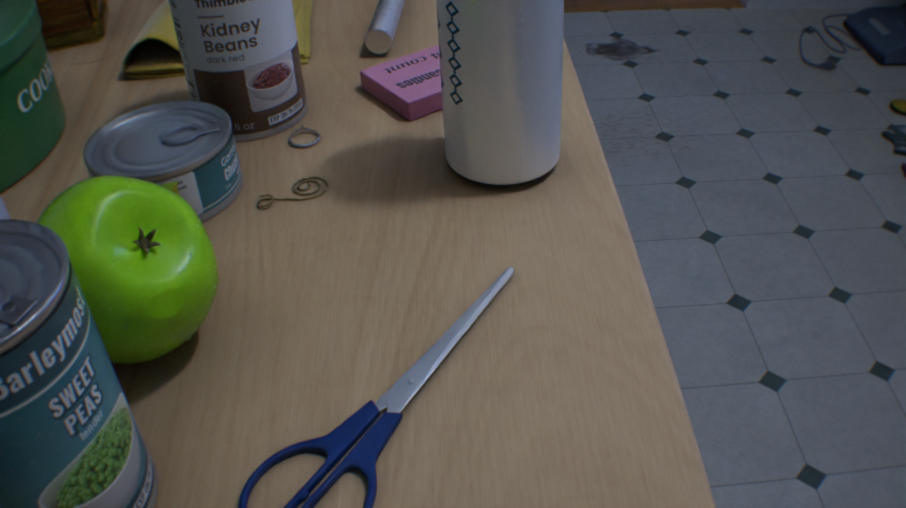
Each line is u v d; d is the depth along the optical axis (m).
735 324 1.698
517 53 0.423
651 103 2.445
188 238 0.348
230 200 0.477
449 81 0.449
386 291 0.412
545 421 0.343
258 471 0.324
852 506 1.332
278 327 0.395
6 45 0.479
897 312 1.695
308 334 0.390
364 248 0.440
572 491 0.315
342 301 0.408
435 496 0.316
